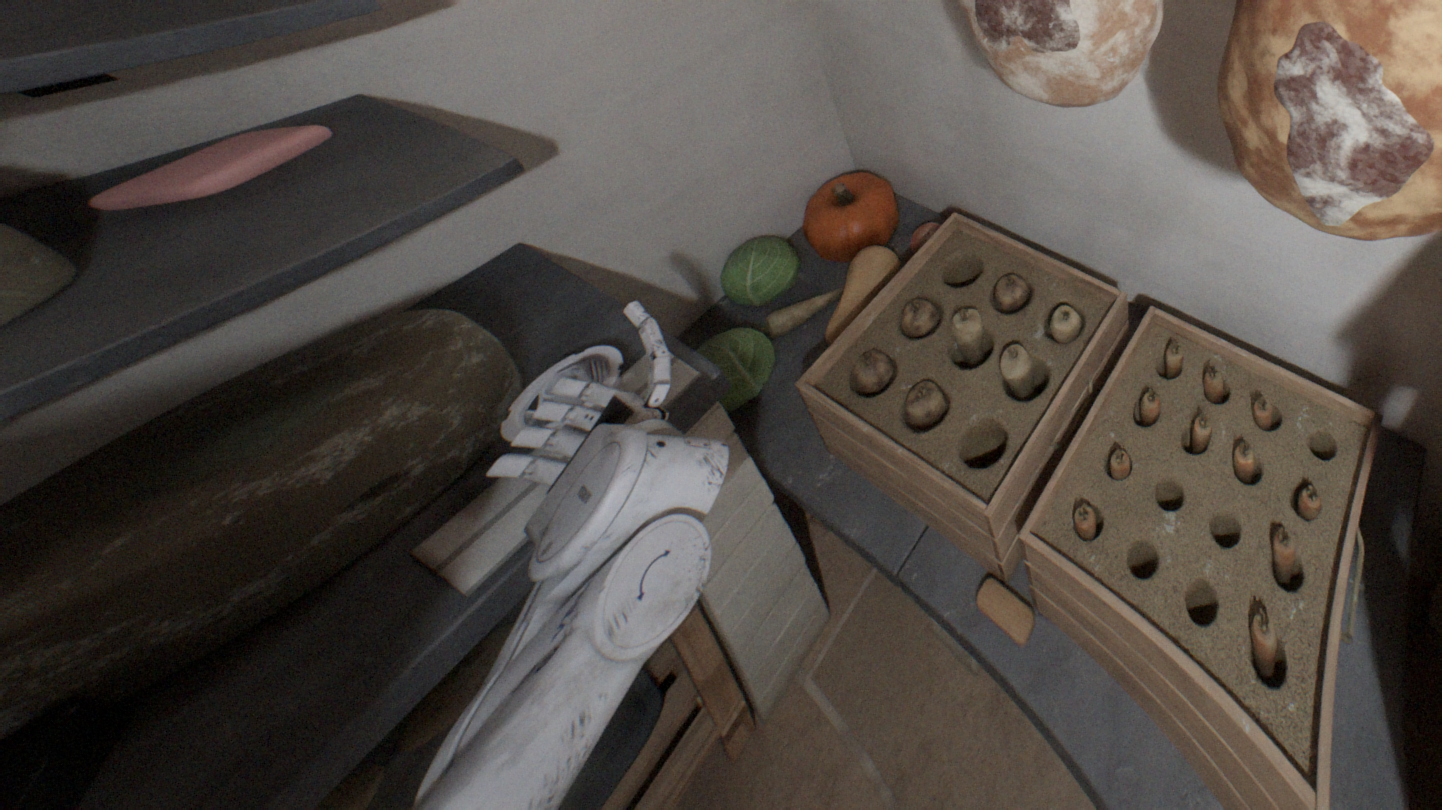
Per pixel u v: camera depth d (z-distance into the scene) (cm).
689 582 68.3
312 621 93.7
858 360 128.4
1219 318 146.3
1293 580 108.3
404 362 96.1
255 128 103.6
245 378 98.5
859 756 144.6
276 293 85.7
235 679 92.4
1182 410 121.5
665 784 138.2
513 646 68.3
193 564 88.2
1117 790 105.7
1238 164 63.6
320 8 80.0
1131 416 121.2
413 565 94.6
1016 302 137.8
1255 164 60.6
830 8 159.7
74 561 88.5
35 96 96.4
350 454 90.7
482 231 123.3
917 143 171.0
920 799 140.7
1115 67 66.5
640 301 149.2
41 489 94.2
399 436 92.9
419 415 93.7
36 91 96.3
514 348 111.8
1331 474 112.9
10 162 97.7
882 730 145.7
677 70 143.2
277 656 92.6
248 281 84.7
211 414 96.1
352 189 93.2
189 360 109.7
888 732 145.4
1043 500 108.7
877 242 169.9
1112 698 110.4
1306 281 127.7
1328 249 121.0
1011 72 68.9
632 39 134.2
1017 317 136.5
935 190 178.3
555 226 131.6
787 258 161.6
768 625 139.5
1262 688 95.6
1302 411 120.7
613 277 143.0
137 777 89.9
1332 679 94.0
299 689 90.3
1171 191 133.7
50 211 95.9
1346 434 117.5
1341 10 48.4
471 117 117.3
